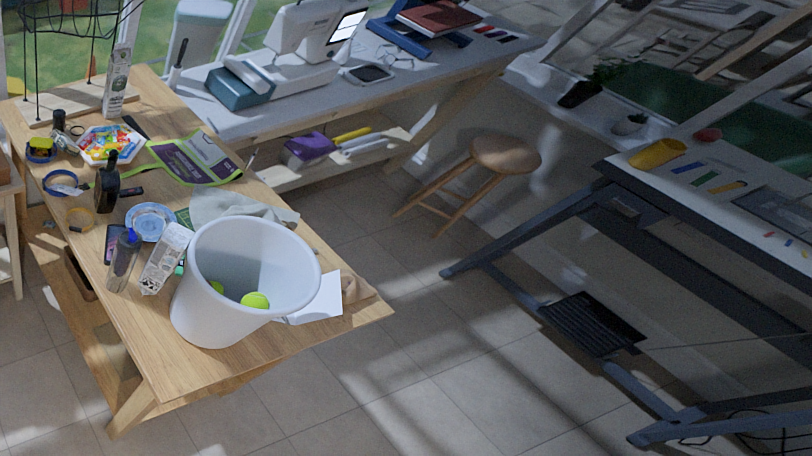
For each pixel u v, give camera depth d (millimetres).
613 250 1858
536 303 1938
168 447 1768
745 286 1574
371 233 2299
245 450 1744
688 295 1705
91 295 1799
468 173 2260
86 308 1864
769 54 2914
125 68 1361
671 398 1753
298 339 1031
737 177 1395
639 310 1842
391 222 2331
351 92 1693
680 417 1643
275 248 903
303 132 2444
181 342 1045
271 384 1885
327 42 1573
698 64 2902
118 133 1437
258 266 966
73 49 3488
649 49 2730
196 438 1781
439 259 2184
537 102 1910
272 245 905
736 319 1540
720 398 1707
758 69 2837
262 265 955
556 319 1842
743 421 1407
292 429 1777
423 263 2177
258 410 1828
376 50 1839
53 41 3575
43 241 2084
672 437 1571
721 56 2743
